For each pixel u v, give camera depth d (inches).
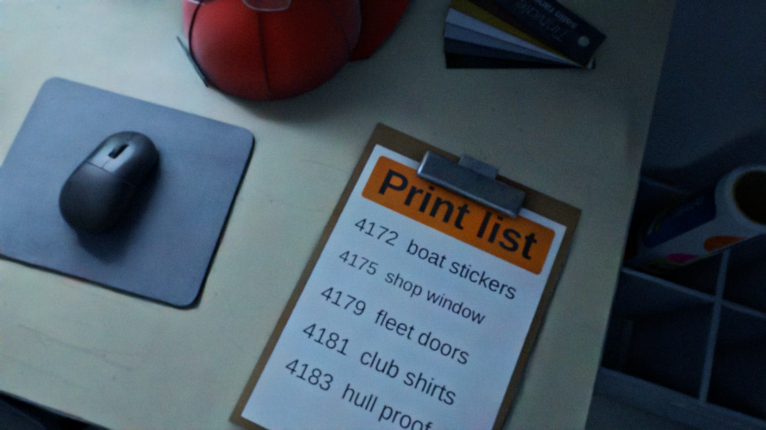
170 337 20.59
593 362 20.95
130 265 21.10
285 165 22.63
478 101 23.77
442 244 21.81
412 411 20.06
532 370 20.78
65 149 22.27
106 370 20.18
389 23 24.19
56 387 19.96
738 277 48.77
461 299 21.25
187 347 20.52
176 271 21.11
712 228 33.11
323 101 23.48
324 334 20.69
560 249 21.99
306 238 21.83
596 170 23.11
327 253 21.53
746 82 30.79
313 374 20.28
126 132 21.80
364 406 20.05
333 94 23.59
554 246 21.97
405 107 23.56
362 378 20.31
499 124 23.51
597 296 21.65
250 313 20.95
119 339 20.50
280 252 21.63
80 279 21.04
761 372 42.16
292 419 19.83
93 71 23.44
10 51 23.54
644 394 39.57
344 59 23.62
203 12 20.72
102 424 19.68
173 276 21.05
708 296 38.47
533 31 24.30
